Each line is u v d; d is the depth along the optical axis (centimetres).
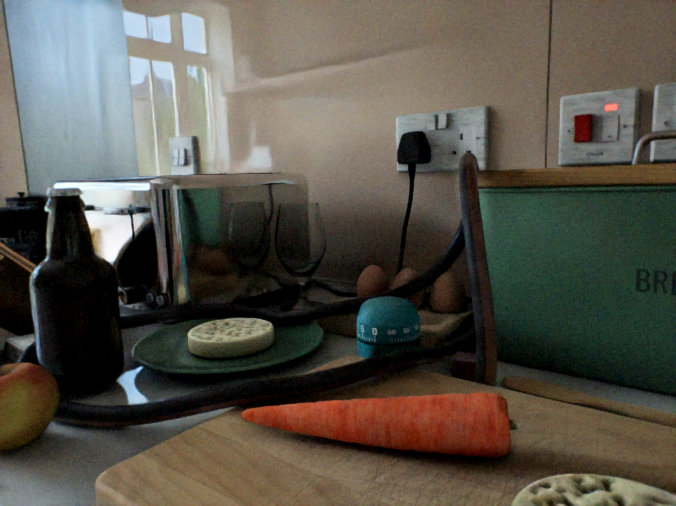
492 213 50.4
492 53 72.0
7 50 161.8
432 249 81.6
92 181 73.5
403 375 44.3
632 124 62.3
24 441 38.5
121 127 130.8
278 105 97.4
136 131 126.5
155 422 39.8
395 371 45.3
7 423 36.8
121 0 123.4
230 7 101.6
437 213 80.2
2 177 177.2
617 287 44.7
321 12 88.6
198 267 67.7
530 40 68.8
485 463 30.8
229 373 51.7
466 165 47.9
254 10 97.9
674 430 34.2
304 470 30.6
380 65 83.0
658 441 32.9
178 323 63.6
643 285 43.5
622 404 40.7
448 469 30.3
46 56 148.5
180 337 60.5
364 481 29.3
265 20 96.5
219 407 39.1
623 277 44.3
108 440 39.3
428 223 81.4
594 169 44.1
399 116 81.1
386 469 30.4
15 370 39.3
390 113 83.0
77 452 37.8
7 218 139.4
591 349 46.8
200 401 39.0
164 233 64.9
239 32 101.0
